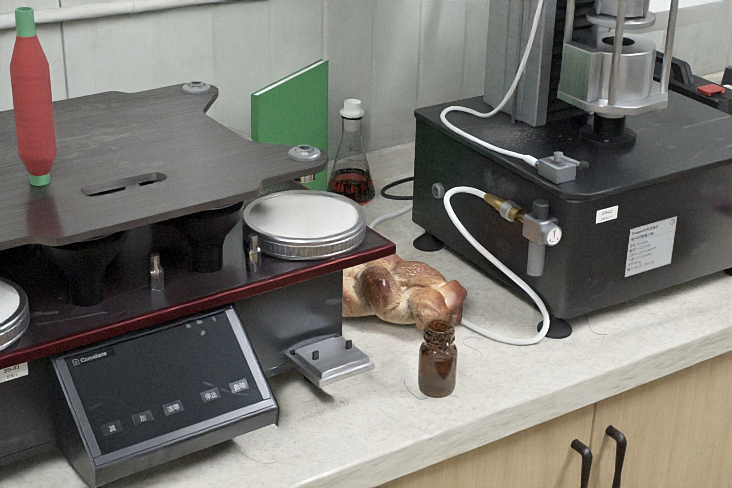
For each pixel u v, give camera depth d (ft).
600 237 5.612
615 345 5.712
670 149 5.919
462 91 7.471
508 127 6.128
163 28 6.265
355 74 7.002
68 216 4.589
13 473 4.787
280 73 6.734
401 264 5.862
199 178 4.916
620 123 5.917
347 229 5.158
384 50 7.048
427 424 5.129
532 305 6.024
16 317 4.453
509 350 5.654
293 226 5.171
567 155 5.828
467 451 5.228
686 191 5.799
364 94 7.087
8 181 4.853
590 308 5.758
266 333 5.102
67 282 4.875
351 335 5.742
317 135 6.517
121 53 6.193
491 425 5.243
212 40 6.439
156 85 6.363
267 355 5.148
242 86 6.637
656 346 5.711
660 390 5.941
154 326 4.751
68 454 4.628
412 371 5.483
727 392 6.251
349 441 5.014
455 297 5.773
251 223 5.165
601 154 5.847
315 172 5.055
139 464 4.546
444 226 6.331
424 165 6.366
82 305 4.708
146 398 4.624
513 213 5.681
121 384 4.610
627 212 5.643
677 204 5.801
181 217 4.788
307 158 5.082
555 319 5.775
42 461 4.857
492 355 5.613
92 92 6.187
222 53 6.498
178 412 4.648
